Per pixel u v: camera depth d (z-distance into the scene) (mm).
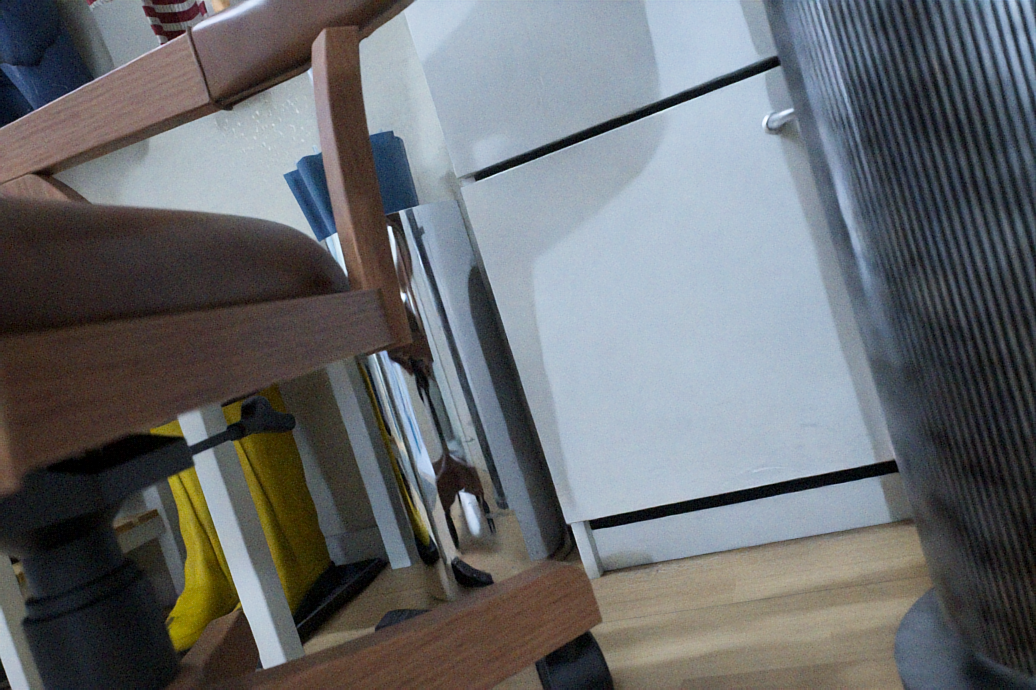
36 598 471
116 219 423
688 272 837
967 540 474
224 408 1153
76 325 362
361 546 1307
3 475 251
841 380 805
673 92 813
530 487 1017
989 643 484
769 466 842
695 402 857
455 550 997
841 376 804
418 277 971
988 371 430
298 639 972
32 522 439
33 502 438
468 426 983
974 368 435
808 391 817
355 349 559
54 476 433
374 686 557
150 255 427
